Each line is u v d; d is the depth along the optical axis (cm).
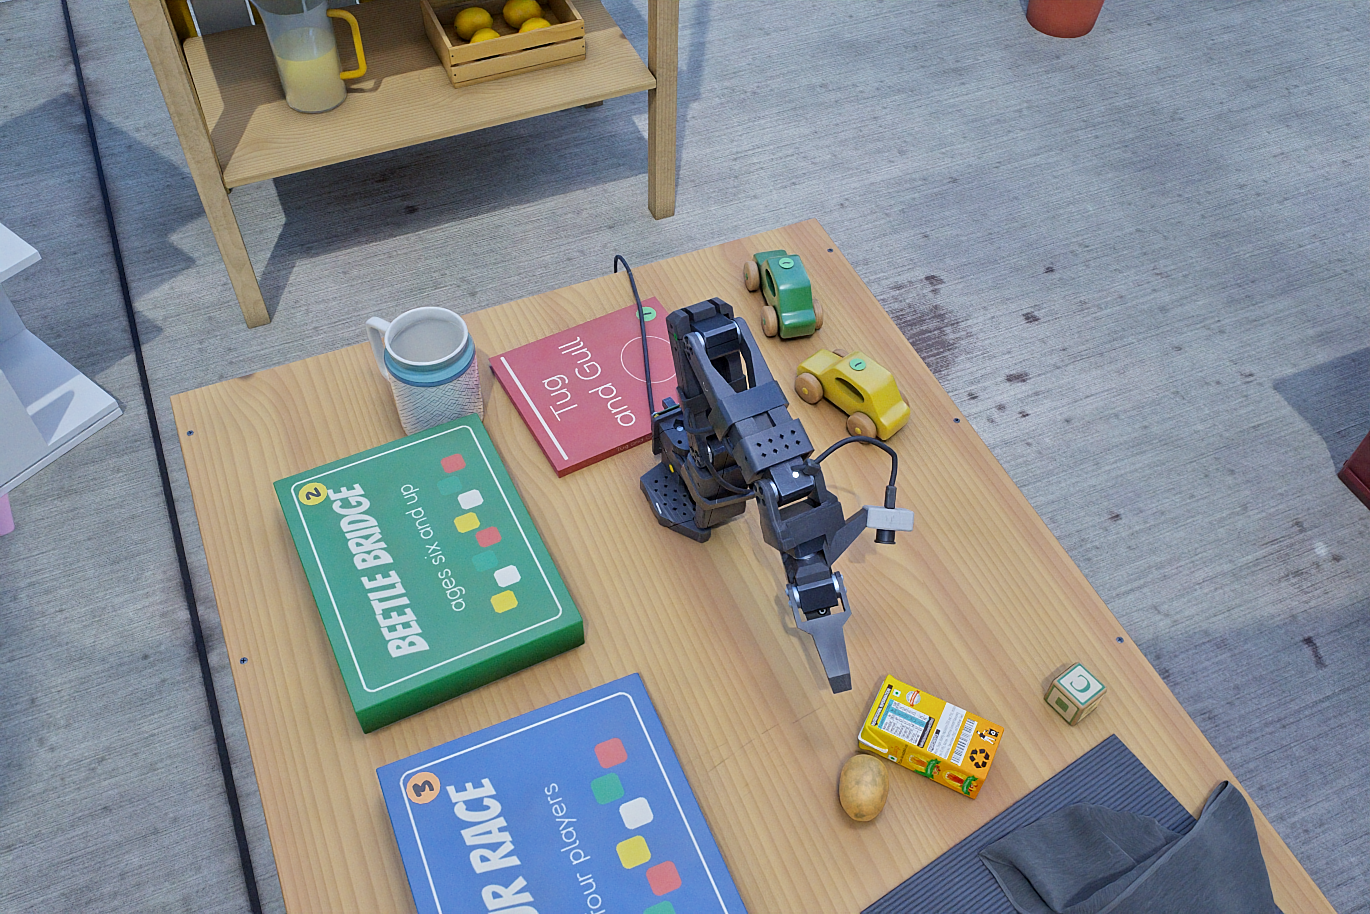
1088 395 226.8
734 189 262.0
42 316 234.1
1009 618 110.0
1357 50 300.2
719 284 136.4
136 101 277.2
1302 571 203.1
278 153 211.4
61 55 287.7
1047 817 97.5
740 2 308.0
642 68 229.5
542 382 125.1
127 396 221.8
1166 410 224.9
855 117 278.9
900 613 110.1
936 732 98.3
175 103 193.6
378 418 123.2
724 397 94.9
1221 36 302.8
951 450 122.1
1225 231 256.7
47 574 197.7
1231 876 93.4
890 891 93.9
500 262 246.2
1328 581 201.9
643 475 117.4
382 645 101.2
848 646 107.8
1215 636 194.9
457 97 222.6
